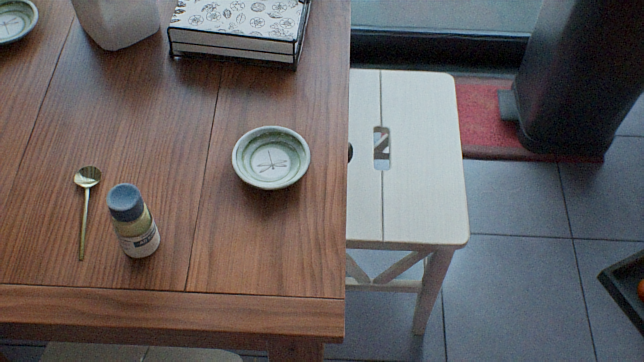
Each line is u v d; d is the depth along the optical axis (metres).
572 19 1.468
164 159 0.859
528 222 1.709
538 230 1.697
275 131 0.866
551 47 1.593
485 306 1.574
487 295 1.591
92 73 0.941
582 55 1.512
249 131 0.860
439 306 1.571
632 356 1.514
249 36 0.905
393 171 1.240
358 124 1.302
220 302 0.749
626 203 1.750
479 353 1.509
